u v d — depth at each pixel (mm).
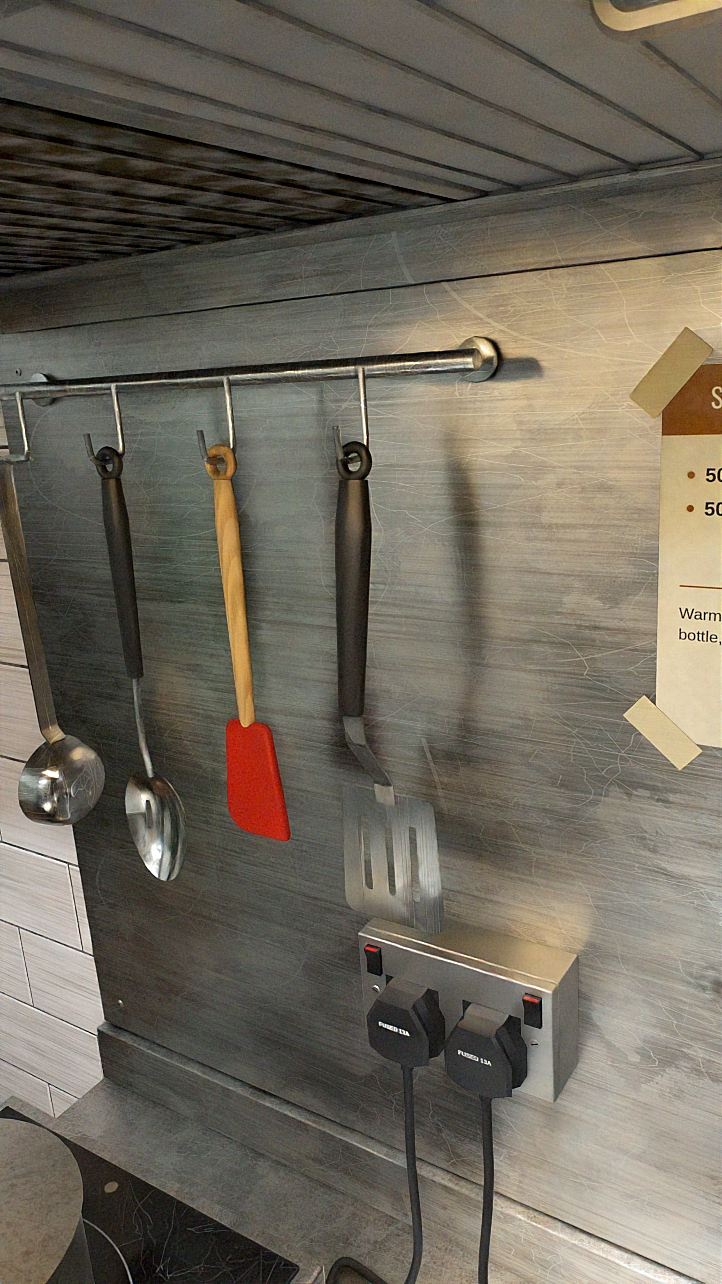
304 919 763
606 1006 630
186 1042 894
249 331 638
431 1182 750
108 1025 954
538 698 595
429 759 654
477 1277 731
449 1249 755
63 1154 619
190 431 689
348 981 755
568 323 523
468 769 638
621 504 534
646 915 596
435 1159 757
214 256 614
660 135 376
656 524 527
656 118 356
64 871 935
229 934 818
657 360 503
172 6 216
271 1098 843
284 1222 789
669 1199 645
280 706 715
